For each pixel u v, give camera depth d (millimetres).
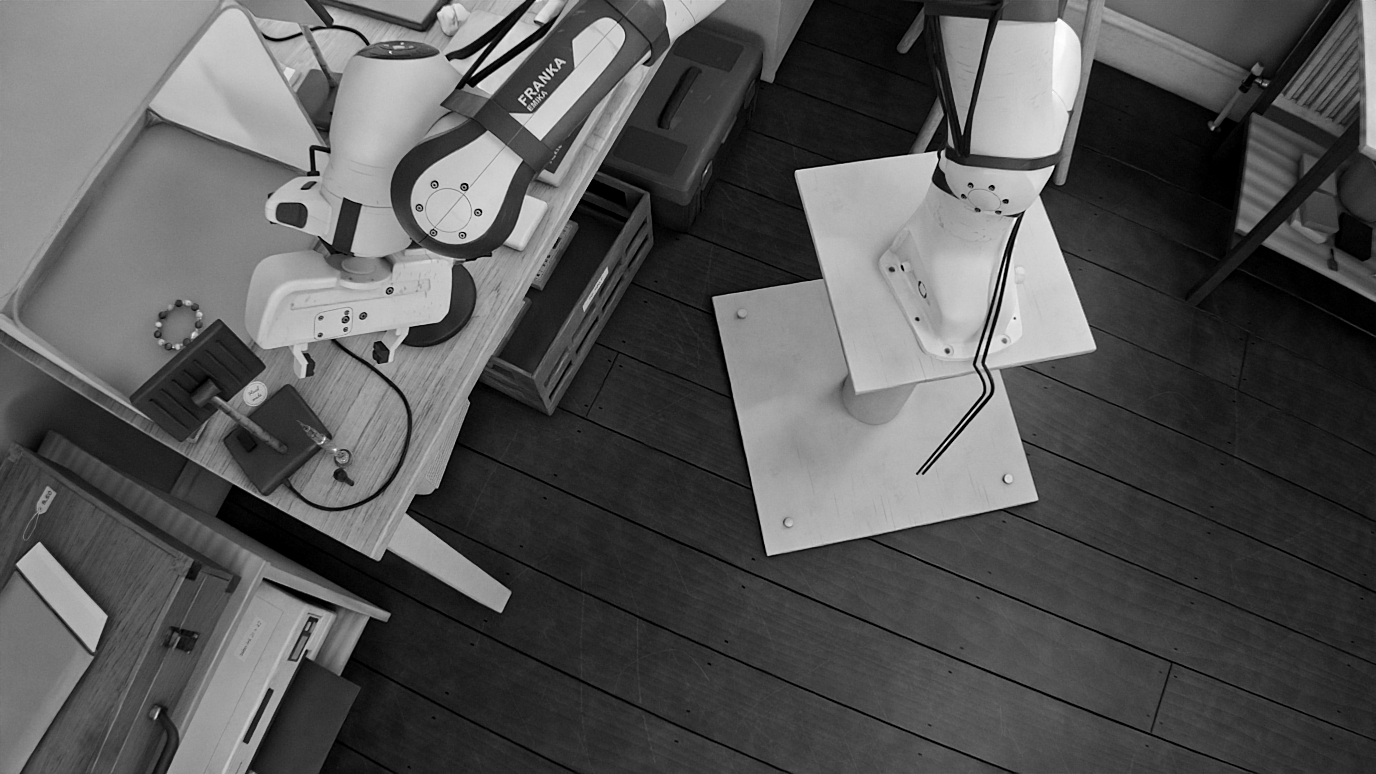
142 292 1043
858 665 1601
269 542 1688
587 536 1690
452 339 1015
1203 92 1999
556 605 1645
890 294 1219
